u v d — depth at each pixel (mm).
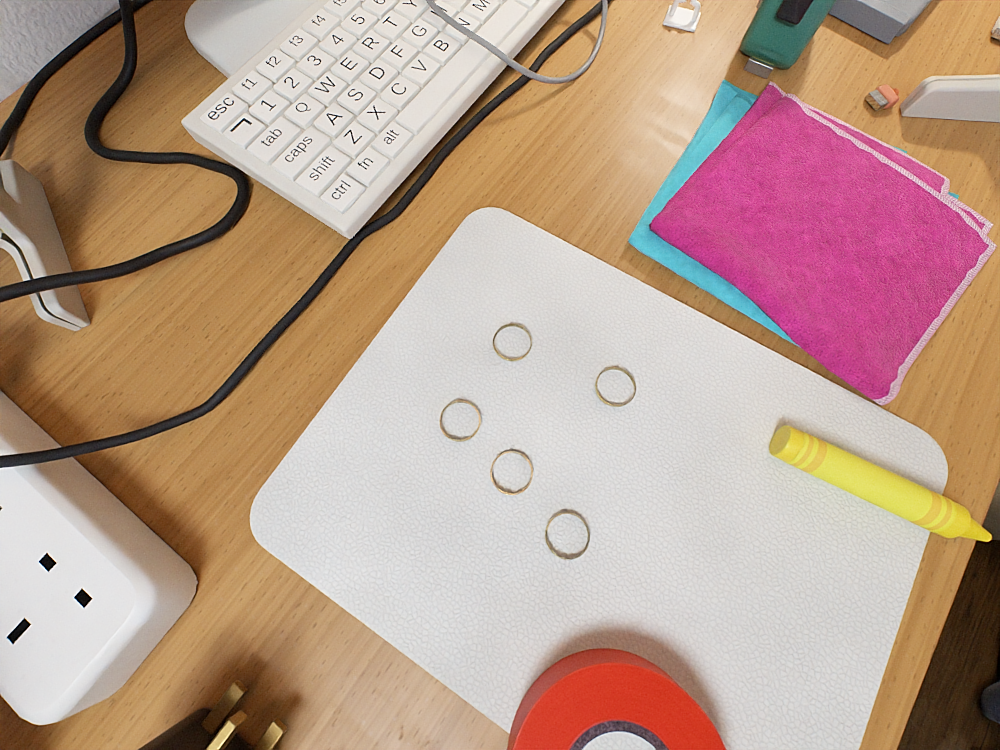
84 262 258
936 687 819
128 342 243
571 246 252
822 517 208
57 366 239
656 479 214
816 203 251
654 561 203
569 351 233
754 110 270
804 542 205
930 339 238
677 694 171
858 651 192
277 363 238
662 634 194
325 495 213
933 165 271
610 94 291
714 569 202
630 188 269
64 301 234
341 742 188
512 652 193
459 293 244
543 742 167
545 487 213
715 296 242
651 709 170
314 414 230
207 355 240
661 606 198
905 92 288
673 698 171
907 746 793
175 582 193
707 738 167
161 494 219
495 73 274
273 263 256
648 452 217
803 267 239
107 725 191
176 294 251
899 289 236
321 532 208
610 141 279
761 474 214
